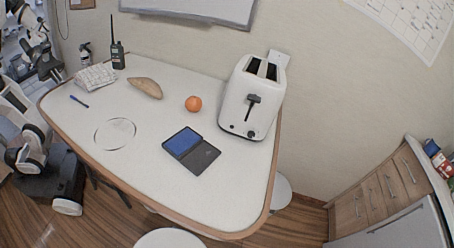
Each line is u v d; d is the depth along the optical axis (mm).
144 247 393
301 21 486
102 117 407
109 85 532
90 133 353
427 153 420
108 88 517
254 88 372
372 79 498
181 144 396
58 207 511
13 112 308
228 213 304
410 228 315
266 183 380
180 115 497
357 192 809
